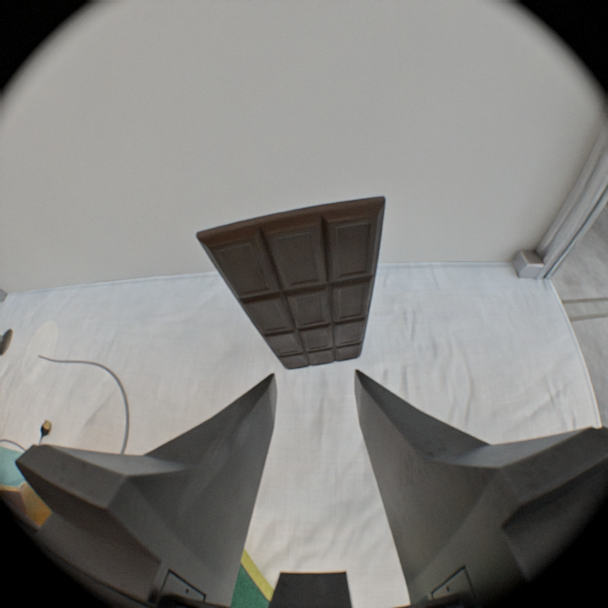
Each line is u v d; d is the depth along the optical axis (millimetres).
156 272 324
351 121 160
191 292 304
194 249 284
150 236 266
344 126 164
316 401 212
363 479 169
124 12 77
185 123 160
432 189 201
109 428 211
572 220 169
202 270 317
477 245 250
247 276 109
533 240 229
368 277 123
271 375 95
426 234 247
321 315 147
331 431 196
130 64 112
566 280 1028
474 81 116
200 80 132
